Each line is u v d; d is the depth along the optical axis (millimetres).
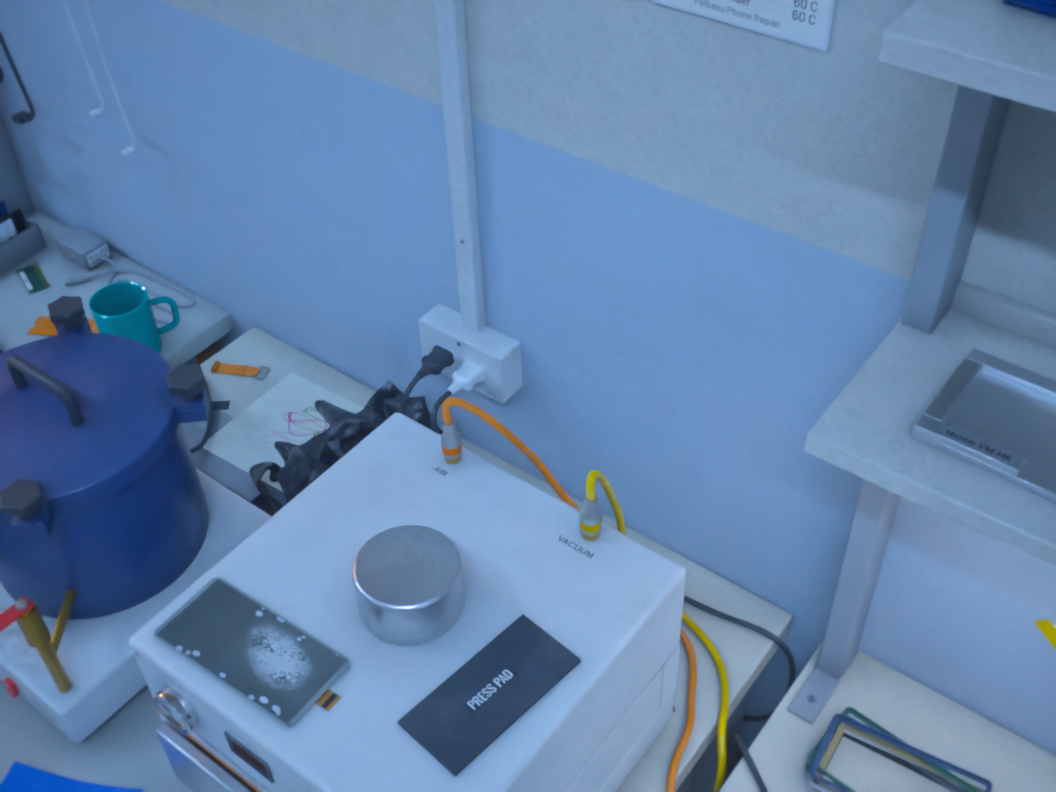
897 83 861
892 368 875
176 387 1159
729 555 1305
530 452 1128
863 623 1203
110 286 1605
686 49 958
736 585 1318
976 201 845
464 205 1219
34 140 1784
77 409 1137
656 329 1169
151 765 1178
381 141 1269
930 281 875
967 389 844
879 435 826
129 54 1482
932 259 863
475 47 1103
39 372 1139
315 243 1464
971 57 602
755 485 1211
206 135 1478
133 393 1184
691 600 1296
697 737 1182
